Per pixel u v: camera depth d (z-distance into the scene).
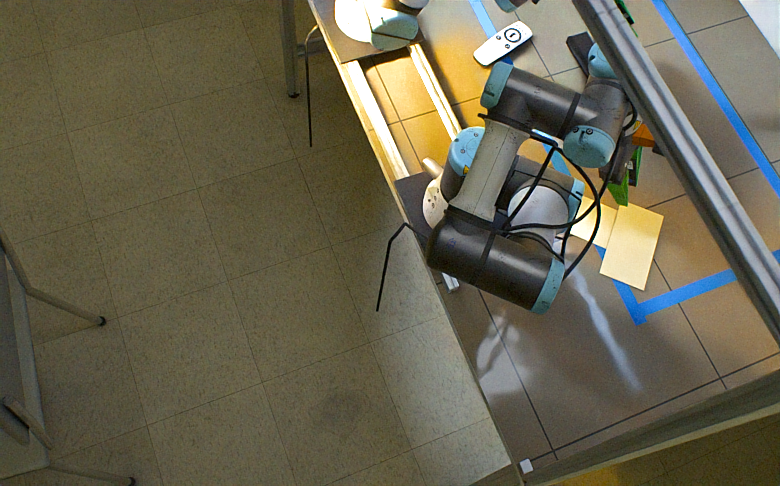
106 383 1.884
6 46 2.252
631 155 1.082
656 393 1.231
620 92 0.917
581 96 0.913
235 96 2.255
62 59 2.252
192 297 1.994
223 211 2.101
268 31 2.362
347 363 1.961
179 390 1.894
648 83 0.540
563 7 1.542
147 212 2.079
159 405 1.875
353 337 1.991
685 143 0.522
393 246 2.107
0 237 1.304
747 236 0.495
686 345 1.269
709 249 1.347
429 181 1.320
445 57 1.463
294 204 2.130
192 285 2.007
